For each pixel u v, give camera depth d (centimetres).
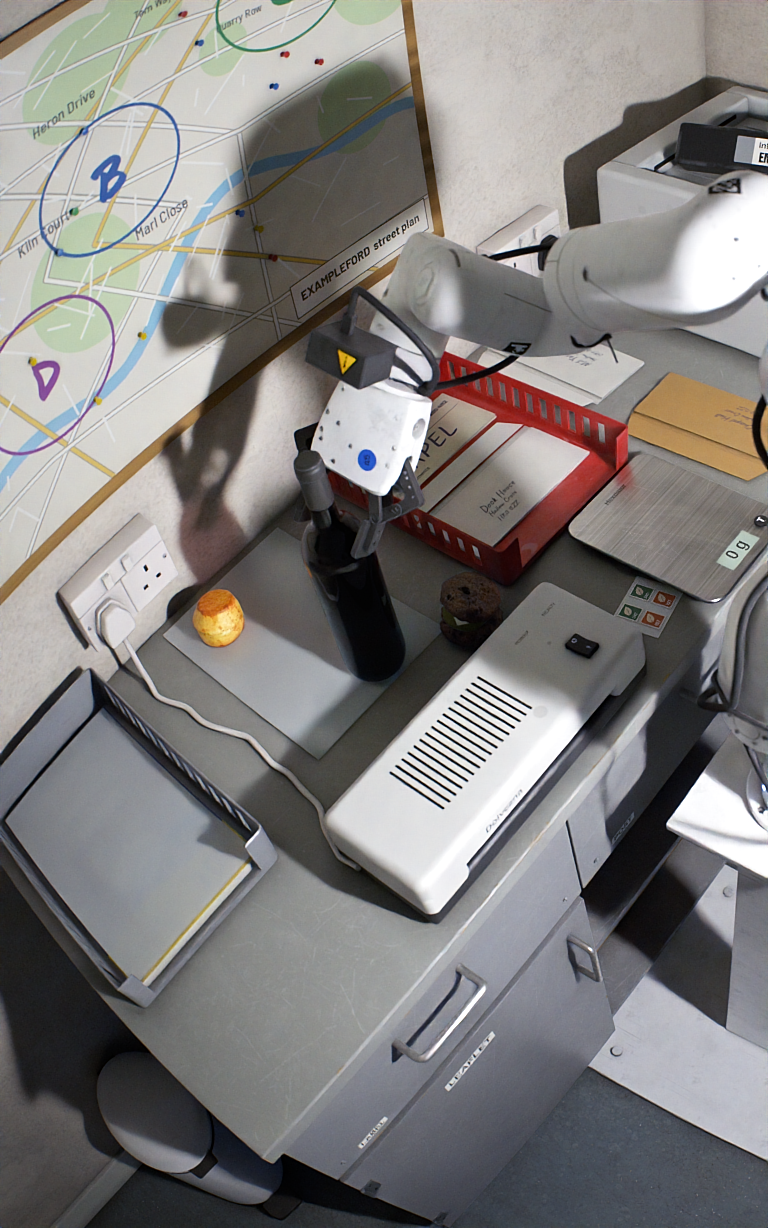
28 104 70.6
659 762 128.1
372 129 116.9
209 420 116.5
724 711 85.2
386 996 90.0
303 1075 83.5
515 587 124.1
